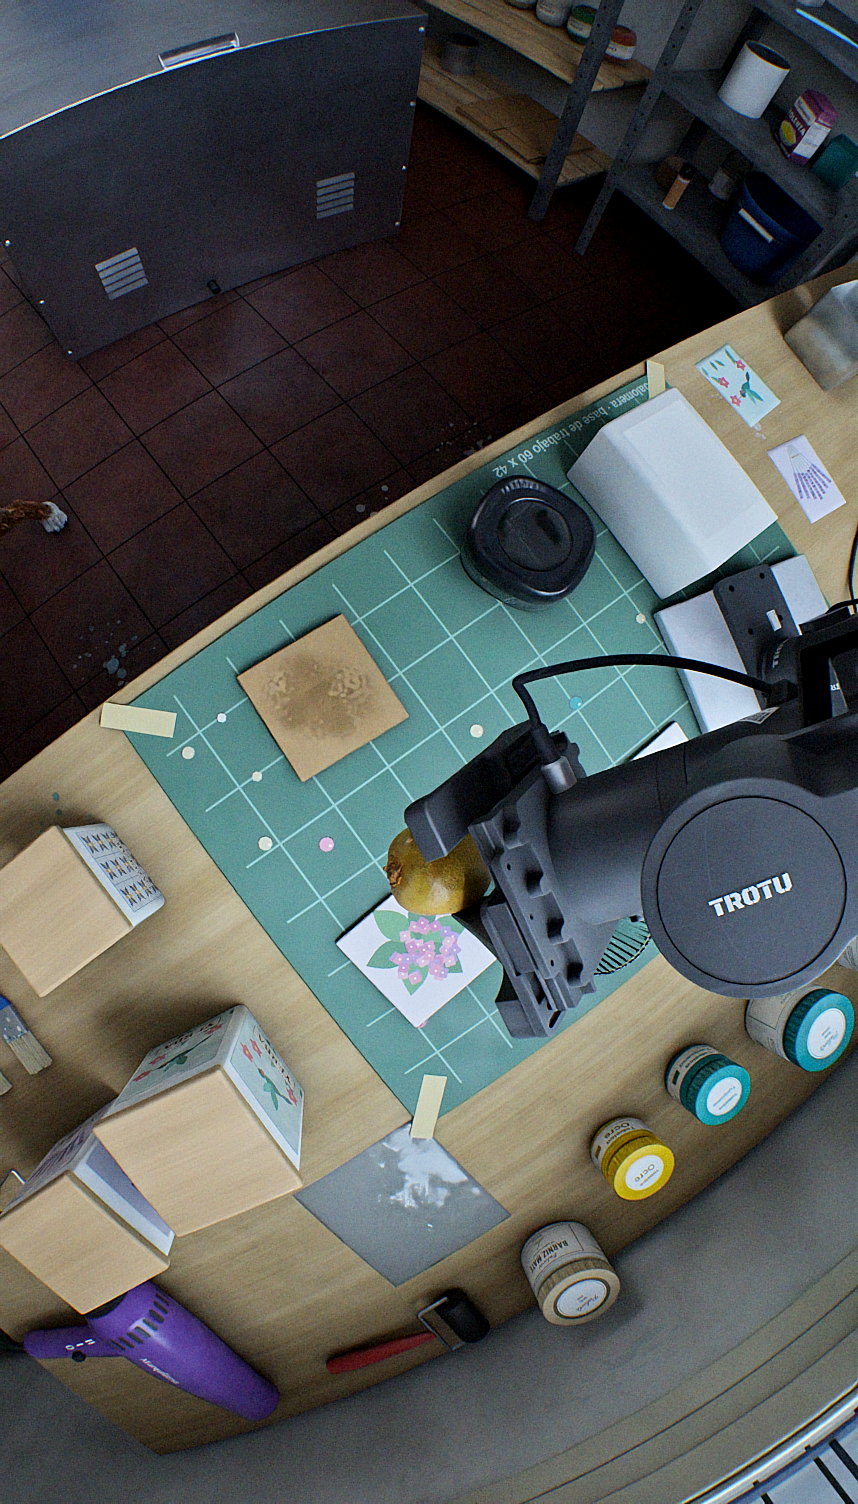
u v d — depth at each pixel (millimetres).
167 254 1146
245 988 527
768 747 157
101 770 533
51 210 884
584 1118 521
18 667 1322
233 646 533
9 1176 520
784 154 726
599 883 230
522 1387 428
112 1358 512
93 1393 509
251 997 527
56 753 534
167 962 528
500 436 1337
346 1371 494
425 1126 519
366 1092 523
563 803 246
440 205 1364
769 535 536
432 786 529
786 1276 365
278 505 1332
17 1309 514
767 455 542
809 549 539
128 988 527
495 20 895
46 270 1027
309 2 685
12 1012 517
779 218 952
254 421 1339
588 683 532
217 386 1343
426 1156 521
